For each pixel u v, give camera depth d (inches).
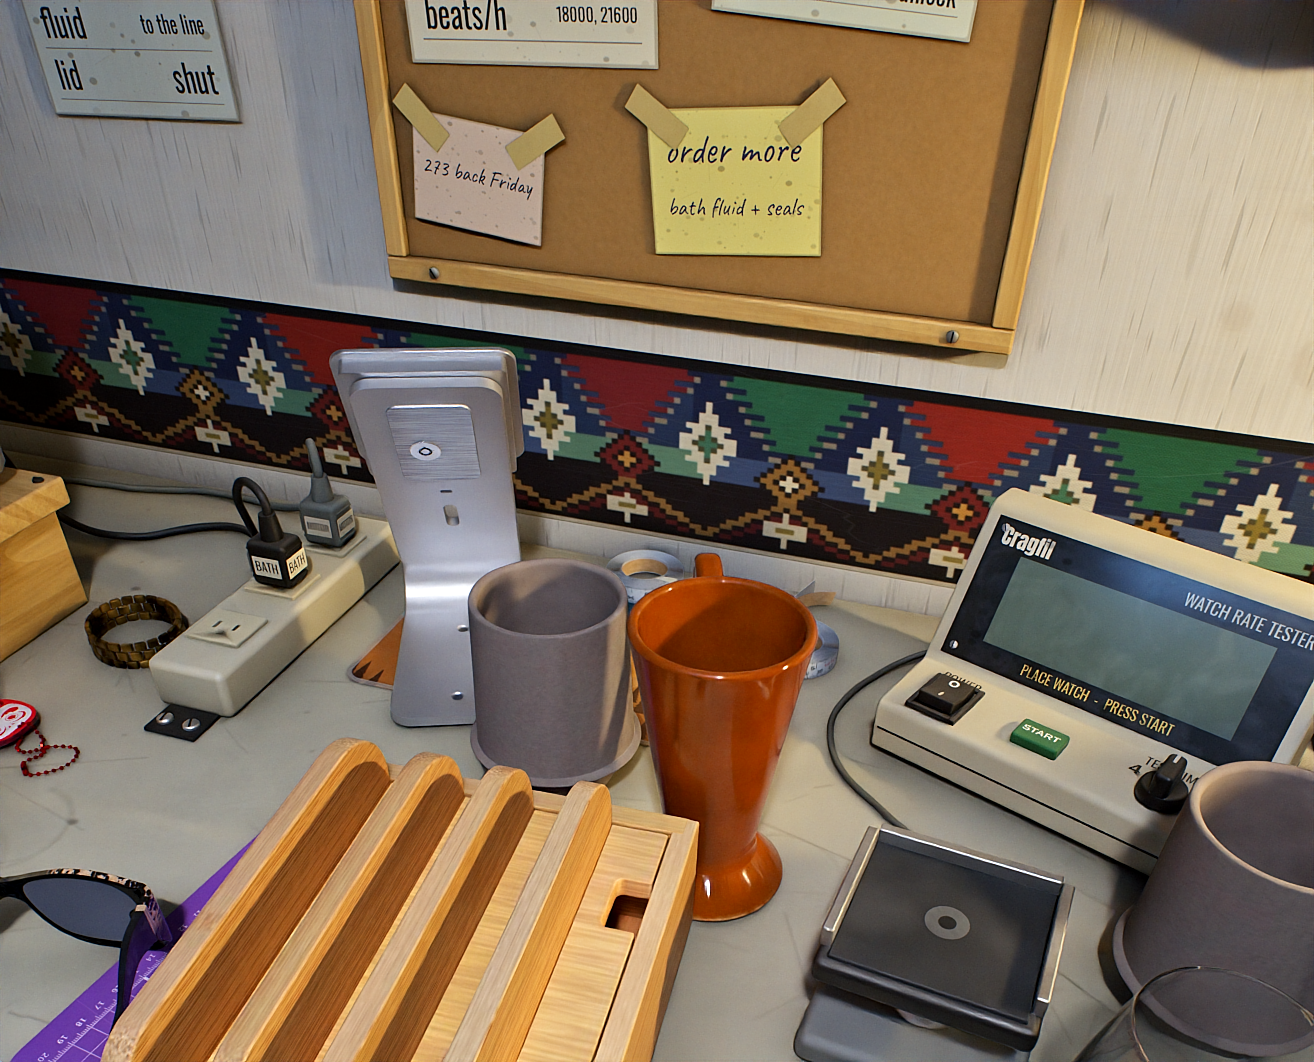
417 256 27.65
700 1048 18.43
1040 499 24.18
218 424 33.22
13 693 25.73
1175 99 21.32
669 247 25.52
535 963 15.08
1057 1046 18.63
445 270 27.38
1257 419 24.31
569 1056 15.04
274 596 26.97
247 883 15.04
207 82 26.85
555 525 31.69
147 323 31.80
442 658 26.68
